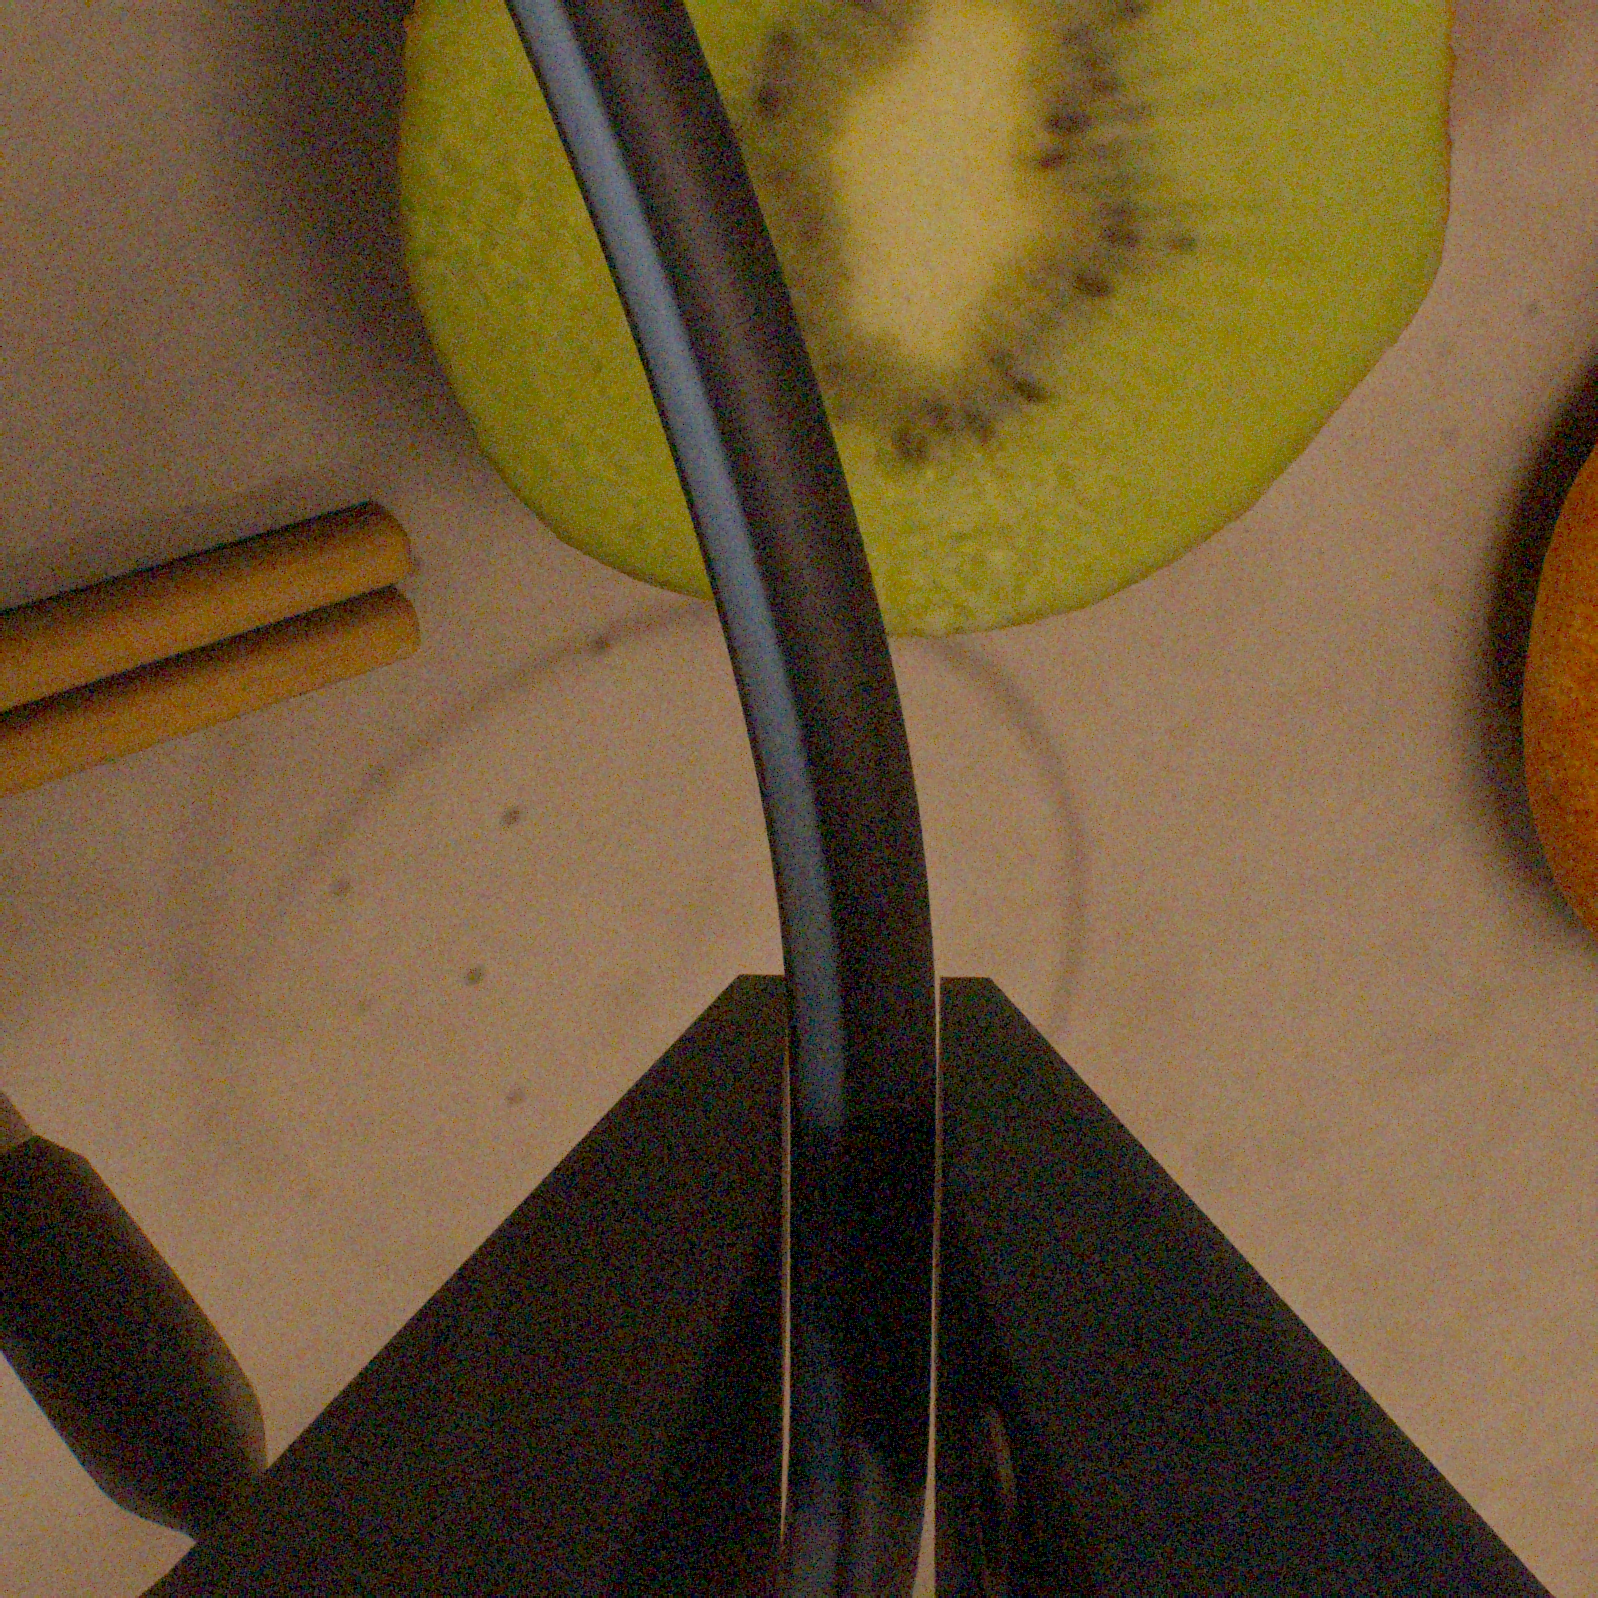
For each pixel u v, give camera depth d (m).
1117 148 0.203
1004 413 0.214
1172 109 0.202
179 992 0.248
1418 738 0.293
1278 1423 0.098
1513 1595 0.090
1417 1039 0.309
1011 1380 0.101
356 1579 0.091
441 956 0.257
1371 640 0.285
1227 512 0.220
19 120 0.214
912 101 0.200
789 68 0.199
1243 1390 0.099
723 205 0.105
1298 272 0.209
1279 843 0.291
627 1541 0.092
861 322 0.209
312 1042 0.255
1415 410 0.276
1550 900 0.309
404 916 0.254
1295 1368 0.101
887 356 0.211
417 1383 0.099
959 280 0.208
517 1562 0.091
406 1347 0.101
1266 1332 0.102
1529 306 0.277
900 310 0.209
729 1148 0.112
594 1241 0.107
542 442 0.213
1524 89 0.267
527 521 0.244
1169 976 0.292
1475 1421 0.337
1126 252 0.208
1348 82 0.202
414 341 0.233
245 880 0.246
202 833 0.243
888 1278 0.118
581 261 0.206
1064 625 0.270
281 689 0.236
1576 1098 0.323
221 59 0.219
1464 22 0.261
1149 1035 0.294
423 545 0.241
